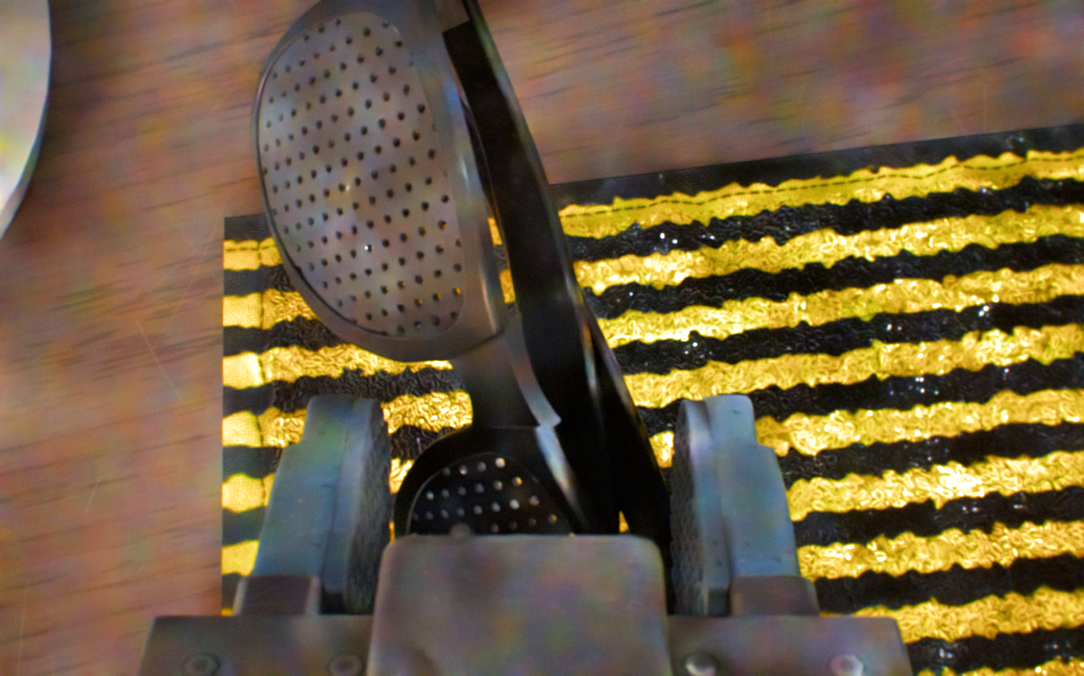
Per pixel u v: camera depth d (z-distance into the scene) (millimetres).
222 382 320
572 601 160
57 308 328
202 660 181
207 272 330
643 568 164
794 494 299
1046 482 297
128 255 332
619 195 326
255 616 187
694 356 311
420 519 251
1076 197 320
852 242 319
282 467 220
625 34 347
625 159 334
